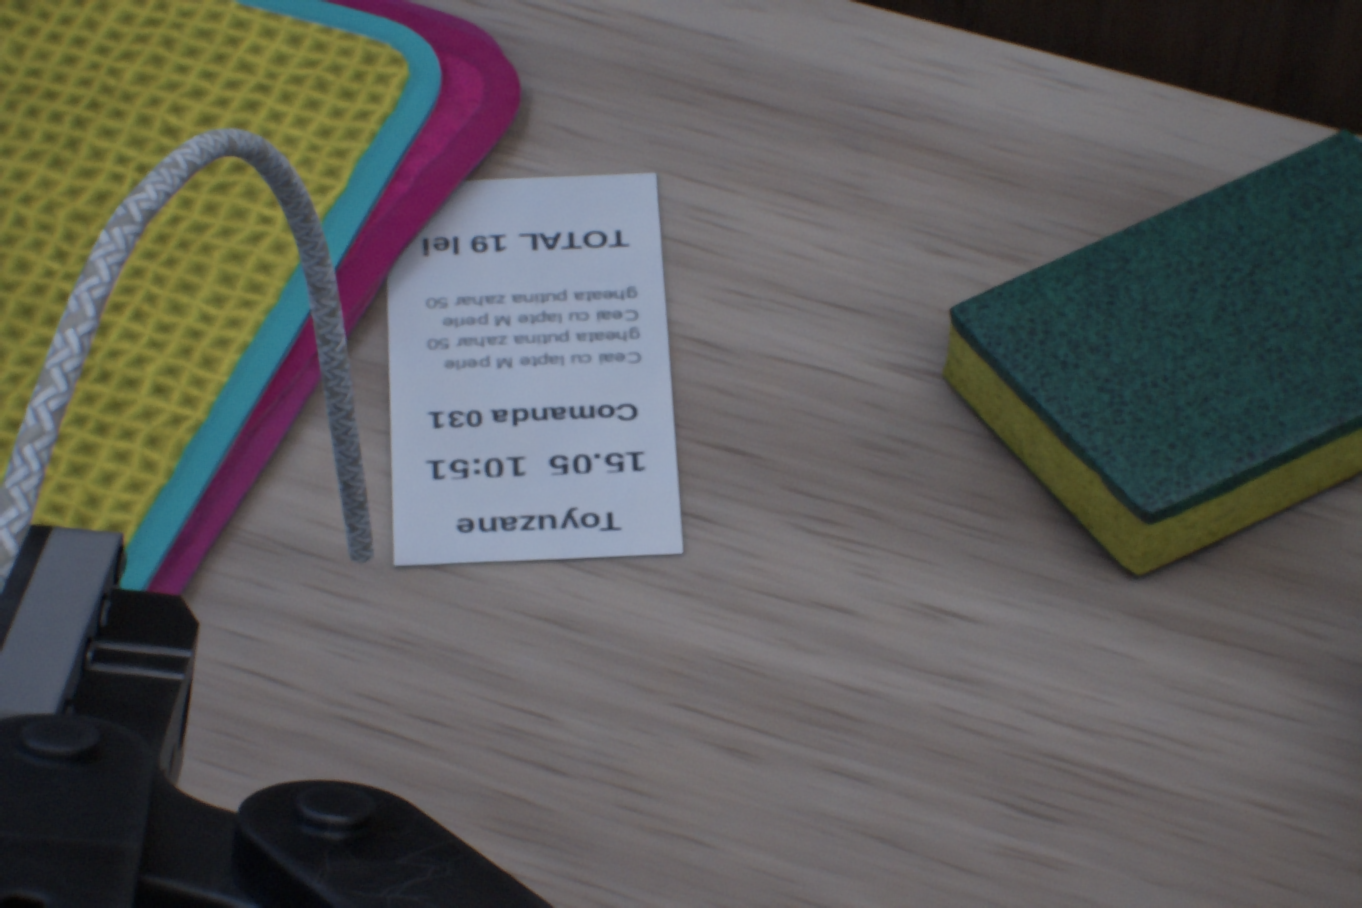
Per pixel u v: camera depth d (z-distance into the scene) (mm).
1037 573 817
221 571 819
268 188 862
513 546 820
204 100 875
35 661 275
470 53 886
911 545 821
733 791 789
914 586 815
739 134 880
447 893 248
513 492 828
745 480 830
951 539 821
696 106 885
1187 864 779
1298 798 787
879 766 792
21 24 888
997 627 810
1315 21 1008
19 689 270
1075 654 806
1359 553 819
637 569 818
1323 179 835
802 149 878
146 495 818
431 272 859
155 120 872
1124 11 1037
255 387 833
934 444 834
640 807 787
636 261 860
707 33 896
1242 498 802
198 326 842
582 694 802
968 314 815
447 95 879
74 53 883
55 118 873
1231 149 877
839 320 852
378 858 251
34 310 844
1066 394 803
